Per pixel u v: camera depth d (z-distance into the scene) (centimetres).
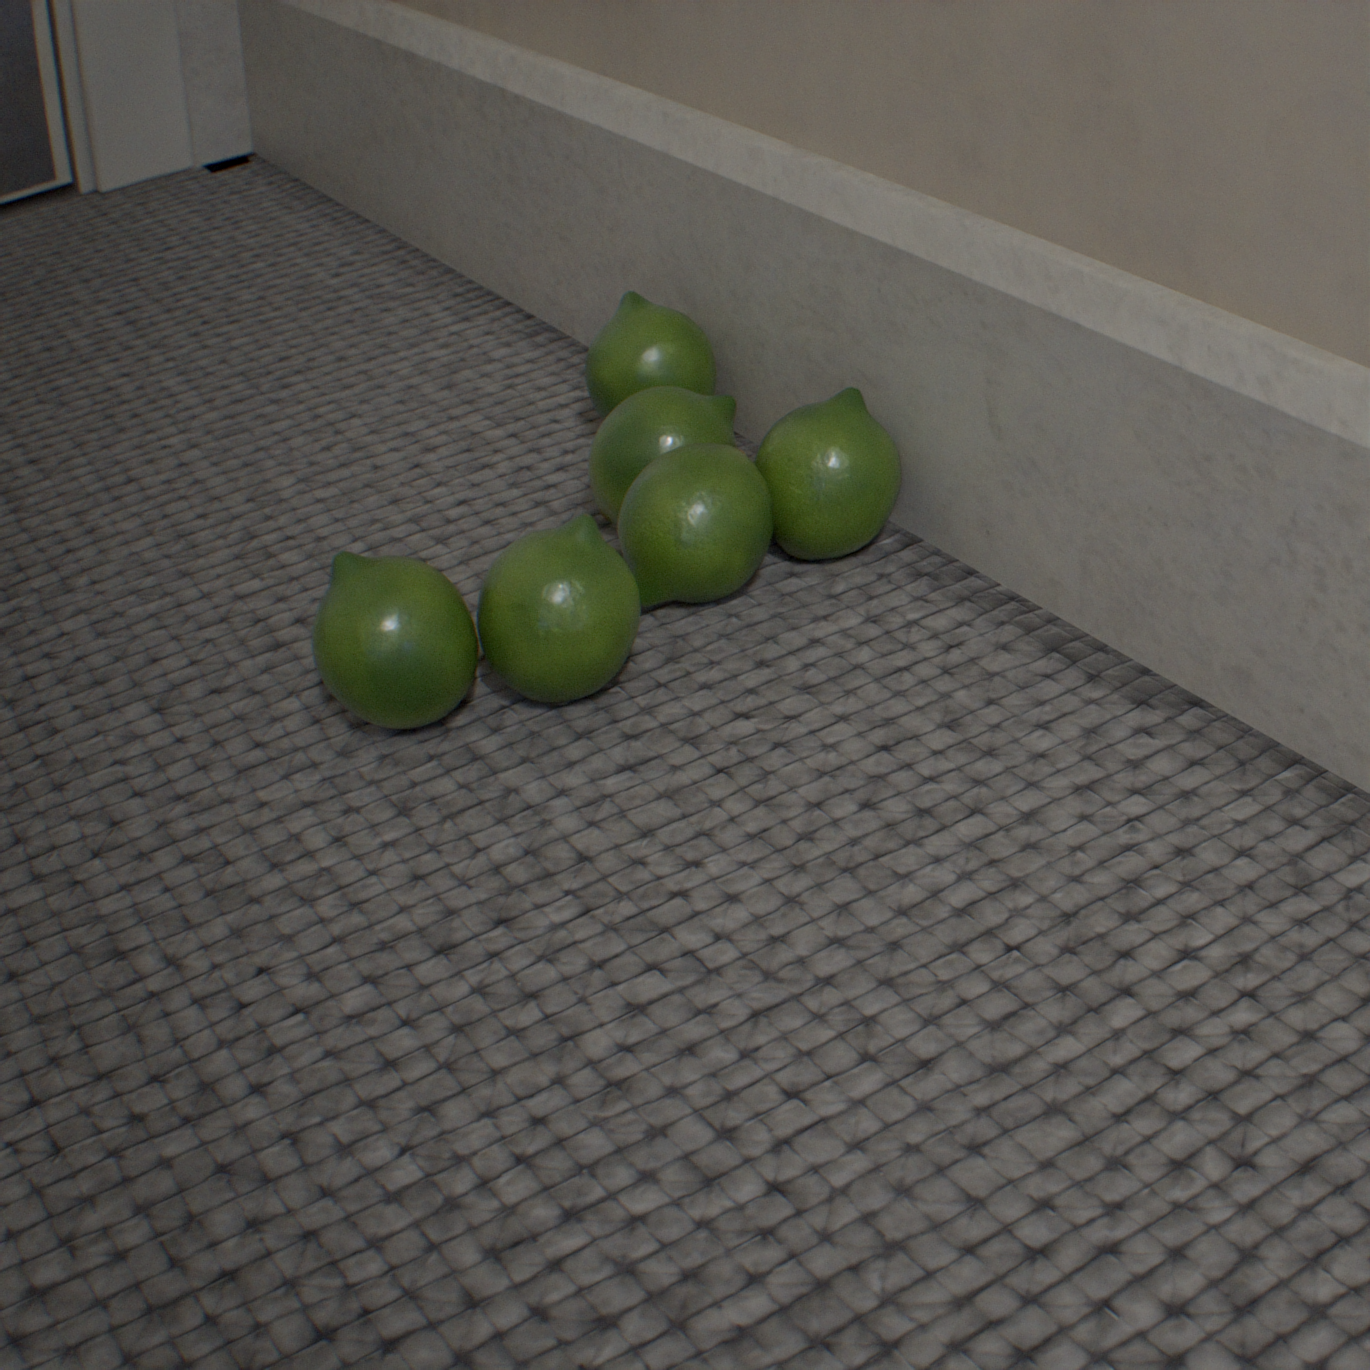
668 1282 42.1
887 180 68.6
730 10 72.3
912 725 61.4
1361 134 52.6
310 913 52.4
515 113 84.6
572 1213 43.6
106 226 101.9
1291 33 53.1
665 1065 48.1
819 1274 42.5
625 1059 48.2
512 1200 43.9
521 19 84.8
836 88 69.0
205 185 107.5
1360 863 56.0
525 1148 45.3
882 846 56.2
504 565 59.5
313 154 104.9
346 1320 40.2
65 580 67.8
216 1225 42.2
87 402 81.4
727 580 65.8
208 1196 43.0
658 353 74.7
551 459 76.7
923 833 56.8
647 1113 46.6
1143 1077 48.4
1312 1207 44.7
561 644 59.1
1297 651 59.0
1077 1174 45.5
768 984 50.9
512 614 58.9
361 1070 47.2
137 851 54.3
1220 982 51.6
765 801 57.8
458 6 89.1
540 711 61.5
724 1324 41.1
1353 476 55.0
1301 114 53.9
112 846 54.4
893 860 55.6
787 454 67.5
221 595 67.2
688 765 59.3
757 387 76.5
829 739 60.7
